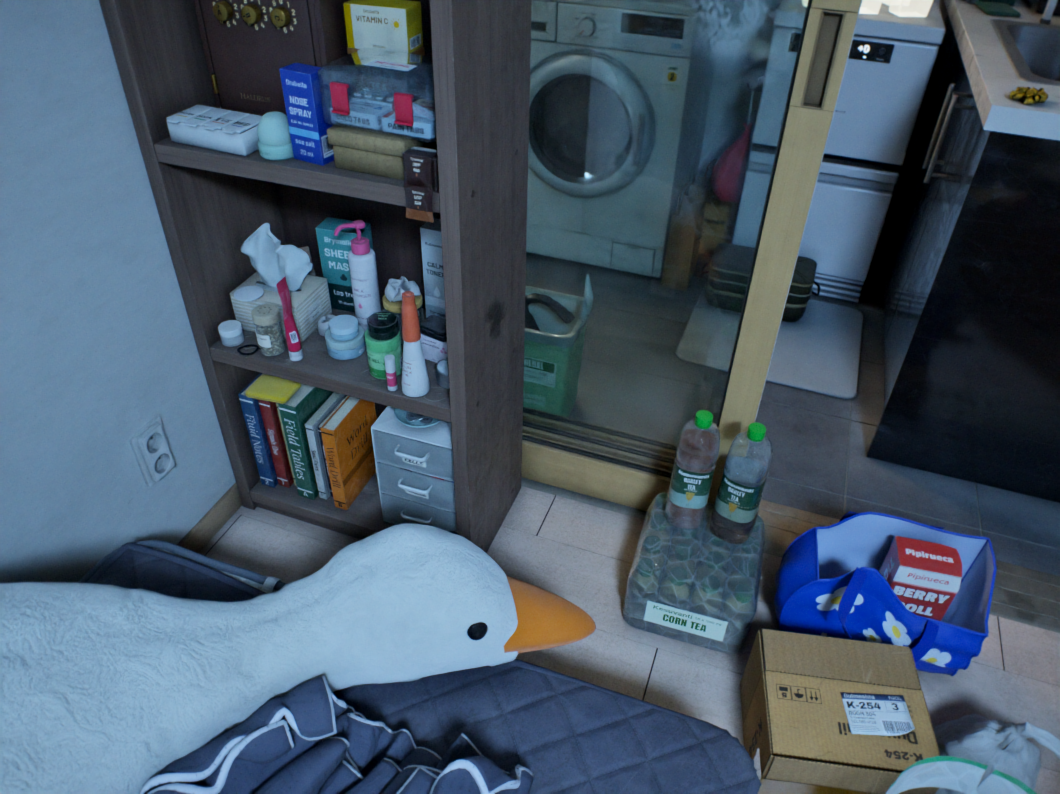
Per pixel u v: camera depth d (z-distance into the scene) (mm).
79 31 1114
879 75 2107
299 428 1574
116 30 1134
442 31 967
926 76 2068
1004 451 1798
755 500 1420
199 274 1409
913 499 1828
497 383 1469
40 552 1265
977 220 1531
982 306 1625
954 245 1574
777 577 1498
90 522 1355
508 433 1619
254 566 1628
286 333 1412
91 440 1316
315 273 1656
